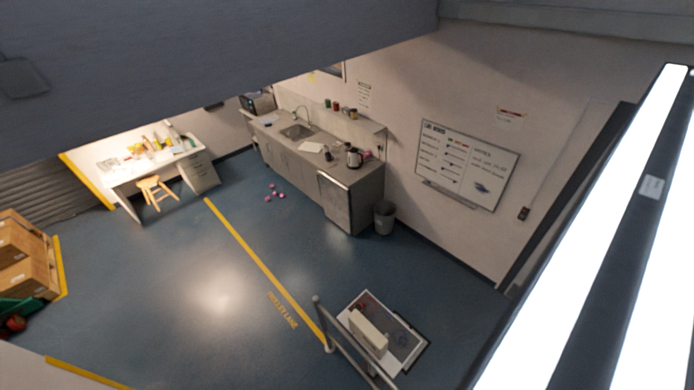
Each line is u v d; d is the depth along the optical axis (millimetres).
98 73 883
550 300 277
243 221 3856
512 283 2732
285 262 3319
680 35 1206
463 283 3024
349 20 1446
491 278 2926
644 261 309
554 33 1546
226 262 3352
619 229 344
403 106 2604
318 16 1314
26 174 3554
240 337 2688
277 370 2463
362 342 1729
